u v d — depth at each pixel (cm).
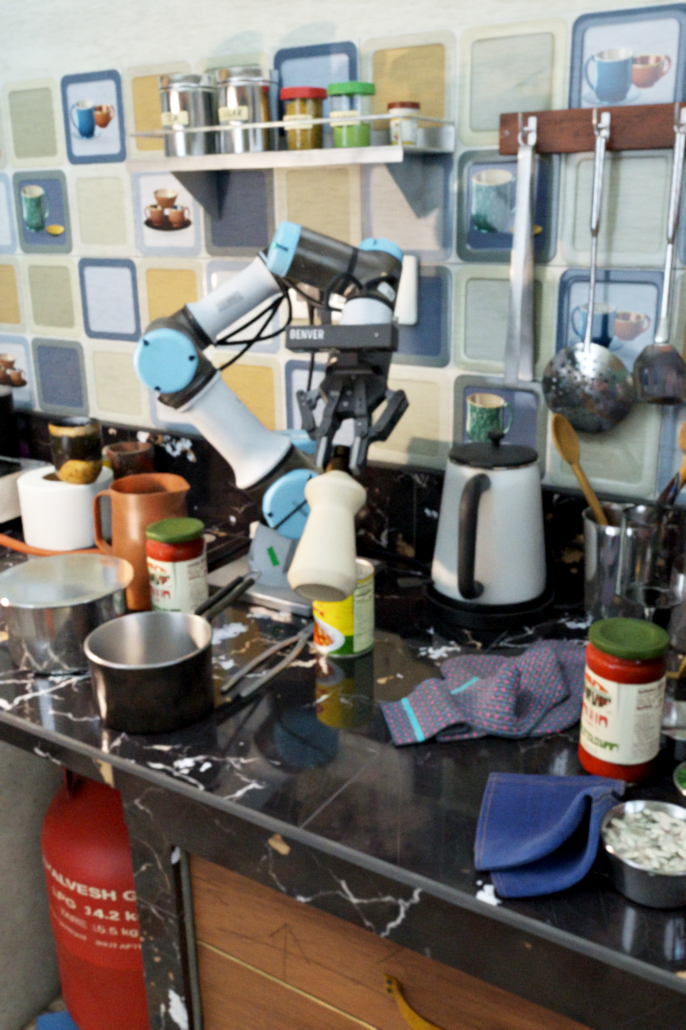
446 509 125.0
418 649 118.5
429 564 145.9
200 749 97.6
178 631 110.2
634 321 122.3
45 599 110.6
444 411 140.6
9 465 166.9
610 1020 71.6
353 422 149.9
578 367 123.7
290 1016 96.2
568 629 123.2
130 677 97.7
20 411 190.1
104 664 98.1
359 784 91.3
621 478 129.1
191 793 90.9
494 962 76.2
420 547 147.7
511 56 121.3
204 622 107.1
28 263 179.1
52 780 154.6
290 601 129.3
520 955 74.5
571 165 121.0
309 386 148.7
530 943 73.6
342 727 101.2
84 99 160.9
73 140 164.8
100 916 130.0
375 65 131.5
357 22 131.6
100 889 128.6
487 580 122.6
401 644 119.9
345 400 107.8
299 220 144.9
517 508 120.9
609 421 125.3
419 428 143.8
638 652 85.0
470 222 130.4
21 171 173.4
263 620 127.4
